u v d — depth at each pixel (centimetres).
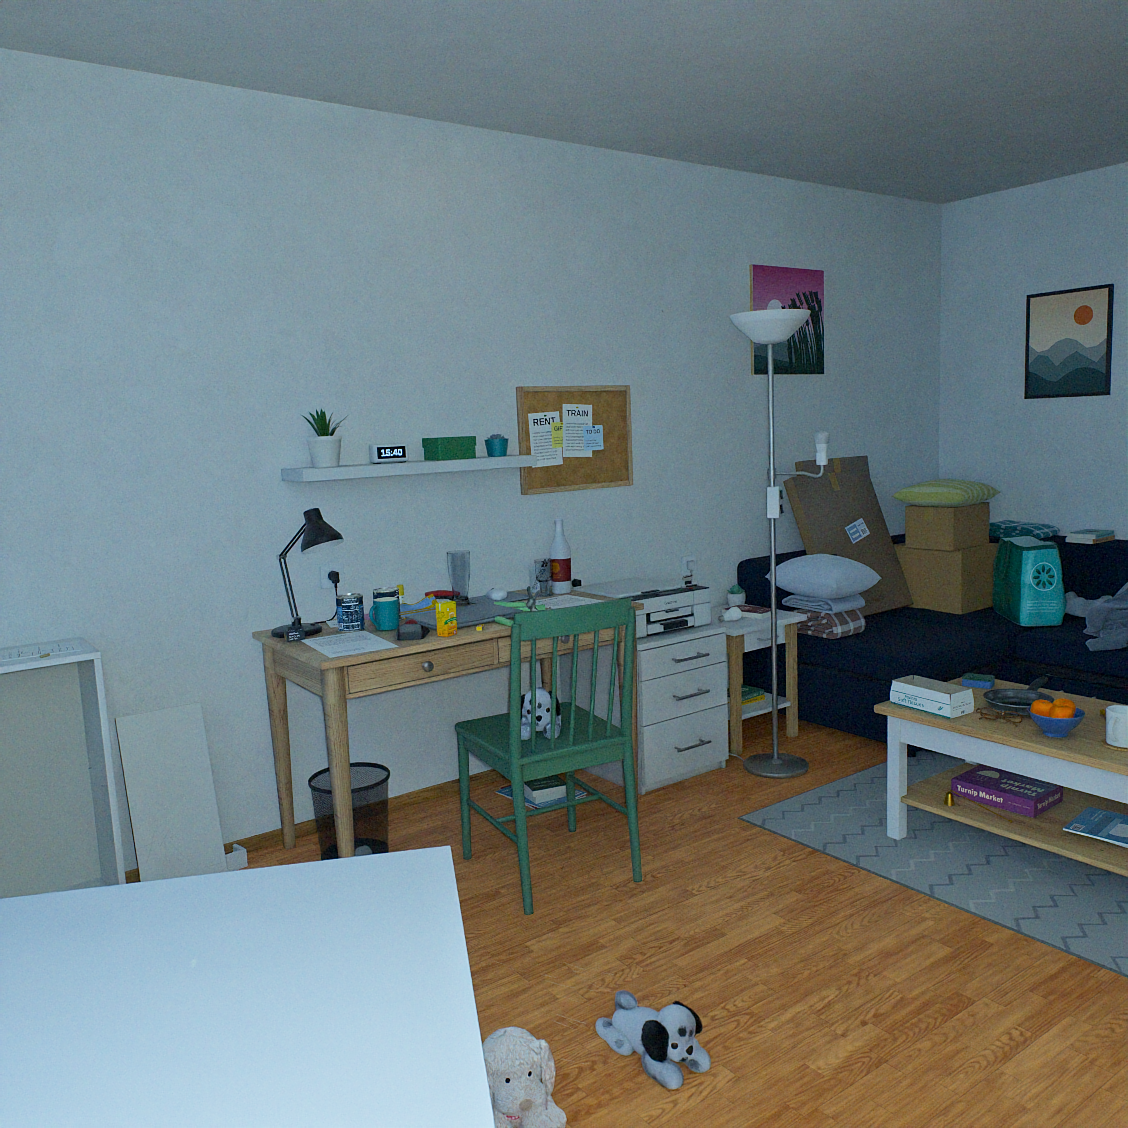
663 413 425.7
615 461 410.5
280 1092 77.5
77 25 258.5
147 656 308.1
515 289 375.9
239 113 310.1
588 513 406.3
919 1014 227.7
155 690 310.4
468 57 292.1
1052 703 284.2
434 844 332.1
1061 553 469.2
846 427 499.3
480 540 376.5
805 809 347.3
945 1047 215.5
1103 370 470.9
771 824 335.7
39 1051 84.0
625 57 297.3
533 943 265.9
